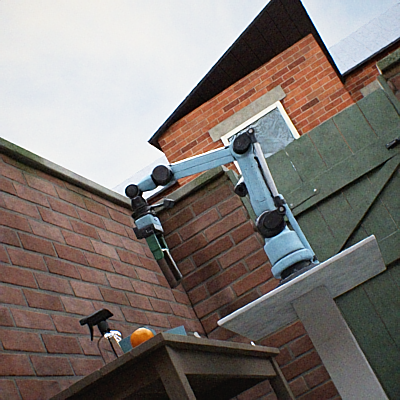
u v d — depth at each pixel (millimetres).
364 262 2172
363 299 3616
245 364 2474
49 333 2462
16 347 2240
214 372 2168
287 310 2265
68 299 2706
